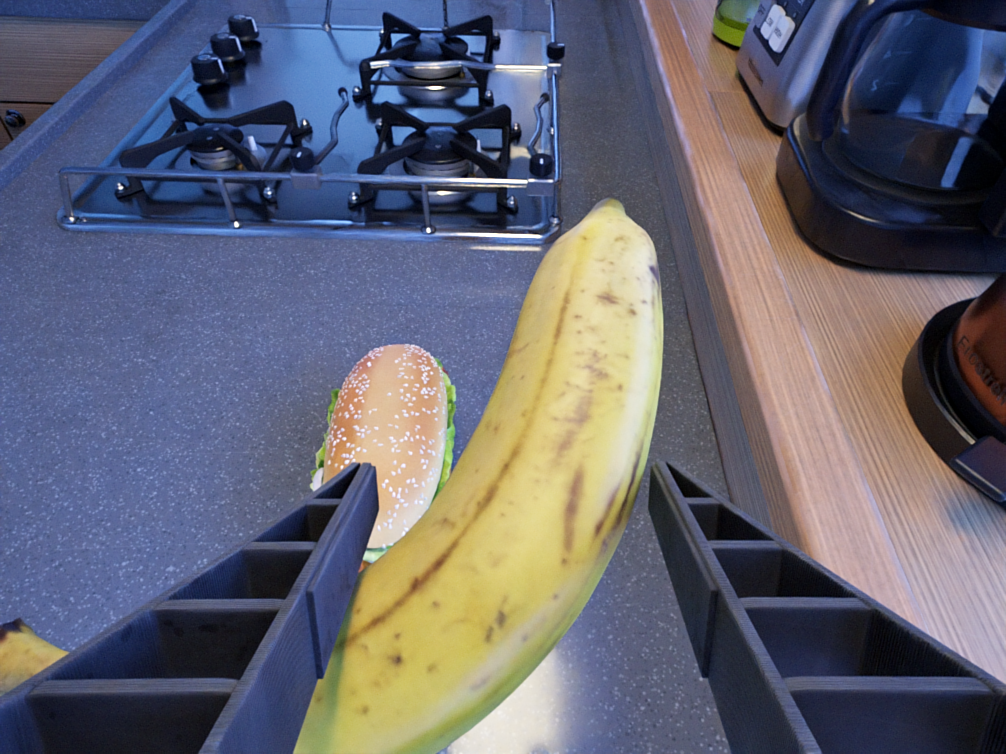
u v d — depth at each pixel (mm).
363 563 331
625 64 840
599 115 742
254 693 77
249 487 397
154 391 449
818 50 555
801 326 367
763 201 531
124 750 78
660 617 346
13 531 375
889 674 89
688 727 310
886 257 453
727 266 404
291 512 116
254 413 437
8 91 1062
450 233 568
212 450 416
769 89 604
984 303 355
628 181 646
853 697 76
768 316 371
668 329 500
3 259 546
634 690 321
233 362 469
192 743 78
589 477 124
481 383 459
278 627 86
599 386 132
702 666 100
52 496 391
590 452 126
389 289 527
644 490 400
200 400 444
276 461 411
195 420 432
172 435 424
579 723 311
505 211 594
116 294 518
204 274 537
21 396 444
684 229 532
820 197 462
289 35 870
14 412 435
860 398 386
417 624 115
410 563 122
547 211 593
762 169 566
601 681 324
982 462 305
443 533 123
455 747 303
